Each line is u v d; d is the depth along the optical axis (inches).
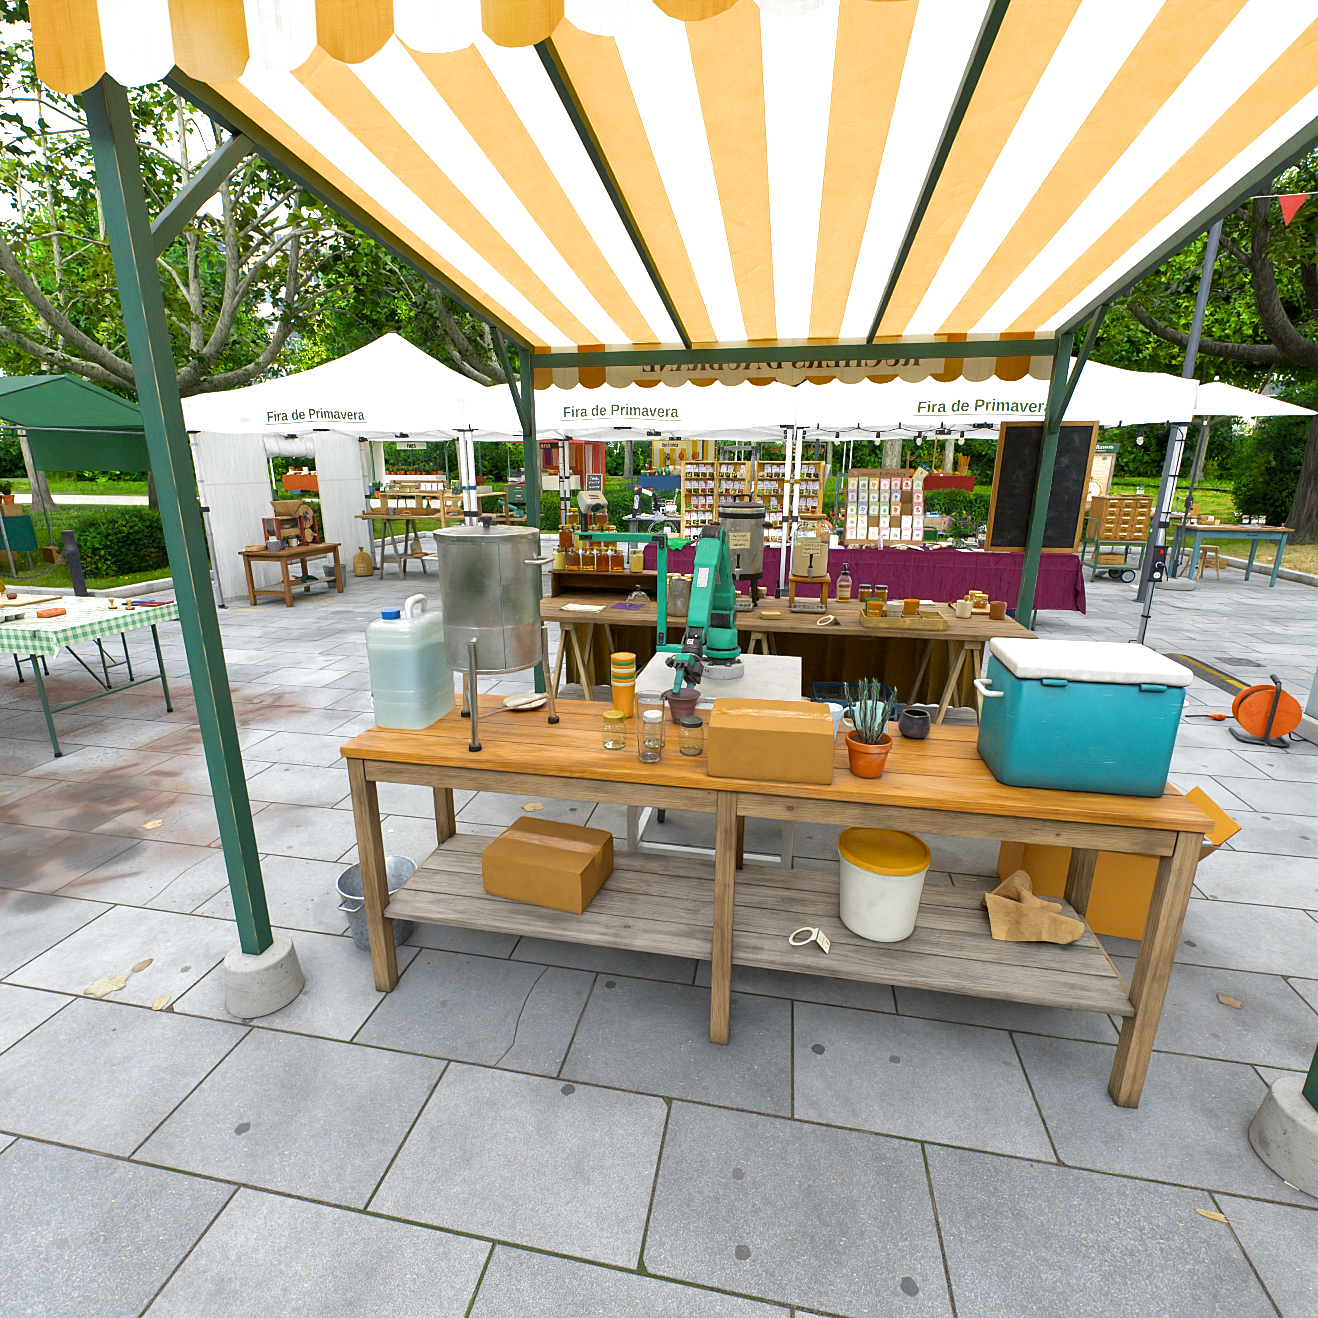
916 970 70.66
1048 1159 62.93
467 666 72.20
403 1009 80.09
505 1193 59.93
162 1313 51.44
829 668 156.73
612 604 144.79
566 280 112.27
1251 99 64.53
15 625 142.70
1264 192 364.97
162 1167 62.17
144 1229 57.08
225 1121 66.45
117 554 351.58
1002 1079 71.11
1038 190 81.33
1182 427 215.06
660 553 99.17
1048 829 62.17
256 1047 74.85
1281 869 108.04
